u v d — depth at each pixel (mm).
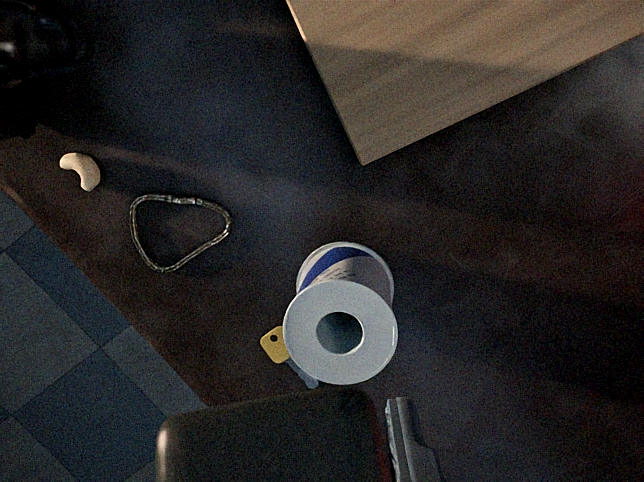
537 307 380
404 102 334
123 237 395
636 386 389
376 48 327
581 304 376
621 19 312
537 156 351
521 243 368
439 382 404
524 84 325
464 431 413
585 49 318
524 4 314
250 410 64
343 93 336
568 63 320
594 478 413
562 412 401
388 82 332
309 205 375
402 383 407
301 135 361
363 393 65
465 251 373
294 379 415
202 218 385
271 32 345
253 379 418
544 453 411
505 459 416
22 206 397
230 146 368
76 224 395
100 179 384
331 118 356
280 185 372
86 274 409
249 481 61
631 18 311
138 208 387
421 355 399
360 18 323
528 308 381
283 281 393
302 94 354
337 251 370
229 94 358
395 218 371
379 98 335
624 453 405
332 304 326
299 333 334
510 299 380
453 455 420
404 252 378
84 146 378
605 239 362
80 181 386
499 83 326
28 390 1495
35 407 1508
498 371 396
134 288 406
